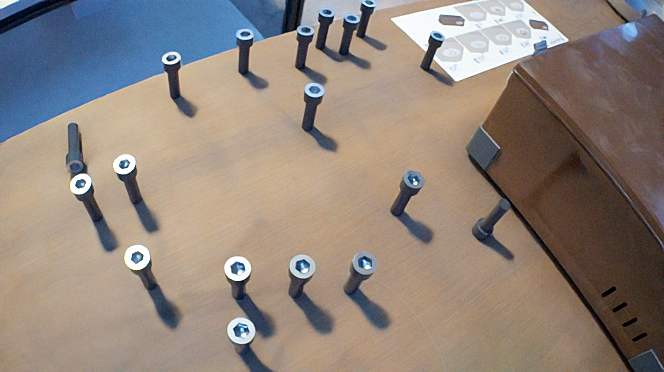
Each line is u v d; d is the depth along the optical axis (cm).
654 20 52.2
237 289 32.8
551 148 36.7
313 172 42.8
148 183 39.3
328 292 36.6
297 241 38.7
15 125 112.5
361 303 36.5
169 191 39.3
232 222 38.7
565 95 34.8
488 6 65.8
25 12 73.8
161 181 39.7
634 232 31.4
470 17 62.6
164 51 136.8
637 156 32.6
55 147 39.6
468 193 44.4
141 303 33.4
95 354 30.3
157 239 36.6
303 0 124.3
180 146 42.1
